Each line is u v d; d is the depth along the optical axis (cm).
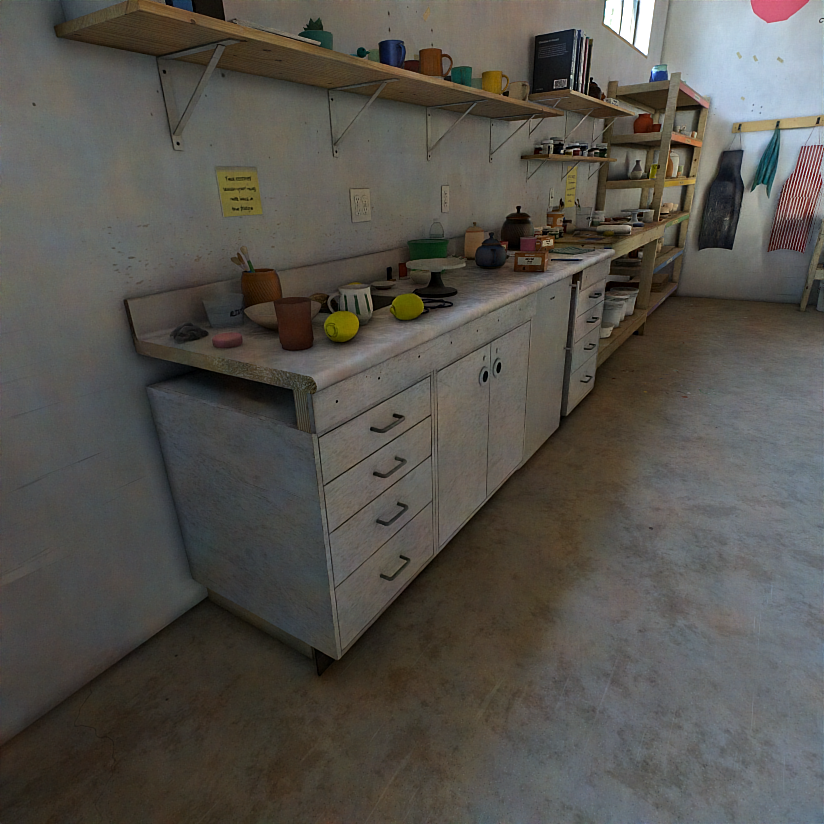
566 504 218.4
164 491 154.0
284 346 123.3
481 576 179.9
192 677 146.4
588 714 132.6
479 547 194.3
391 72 156.0
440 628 159.4
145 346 135.2
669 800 114.1
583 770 120.2
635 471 241.3
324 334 135.6
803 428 276.6
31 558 127.6
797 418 288.1
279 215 169.4
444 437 163.3
